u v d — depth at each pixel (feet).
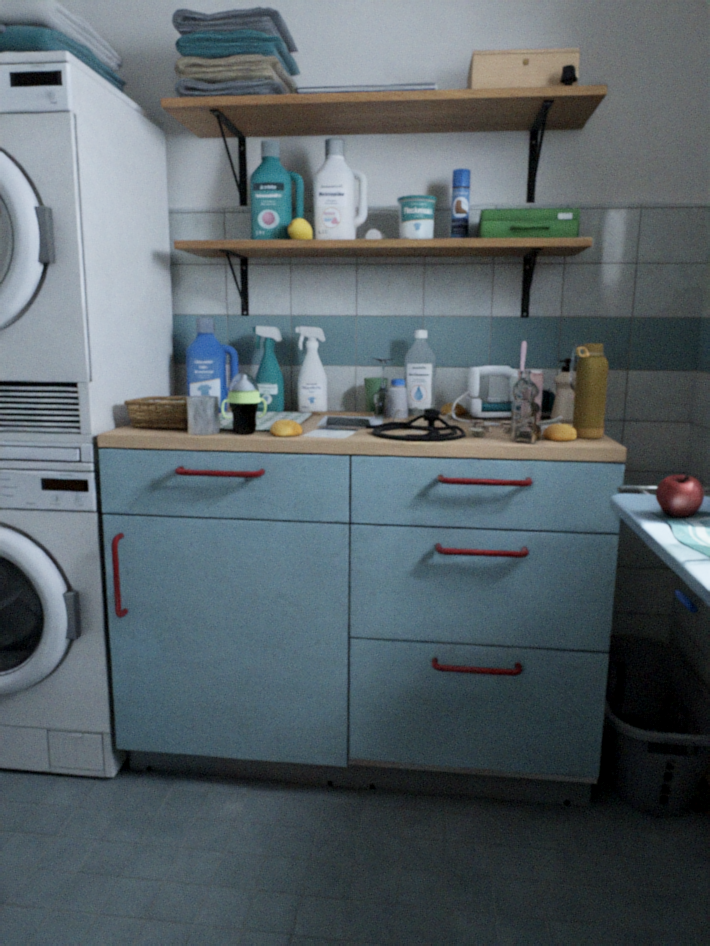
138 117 6.087
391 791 5.923
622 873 5.045
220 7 6.576
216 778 6.076
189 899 4.783
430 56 6.445
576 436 5.397
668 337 6.640
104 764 6.068
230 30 5.810
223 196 6.894
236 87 5.864
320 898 4.801
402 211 6.283
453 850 5.255
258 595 5.488
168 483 5.402
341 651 5.495
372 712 5.561
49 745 5.999
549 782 5.748
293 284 6.955
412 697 5.497
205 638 5.611
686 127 6.309
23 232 5.031
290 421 5.365
